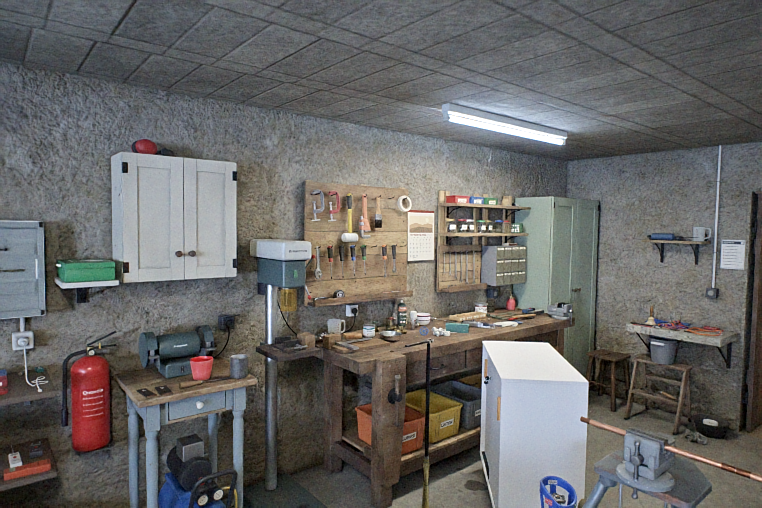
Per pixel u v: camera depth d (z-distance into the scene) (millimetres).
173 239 2369
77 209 2325
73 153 2302
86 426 2242
